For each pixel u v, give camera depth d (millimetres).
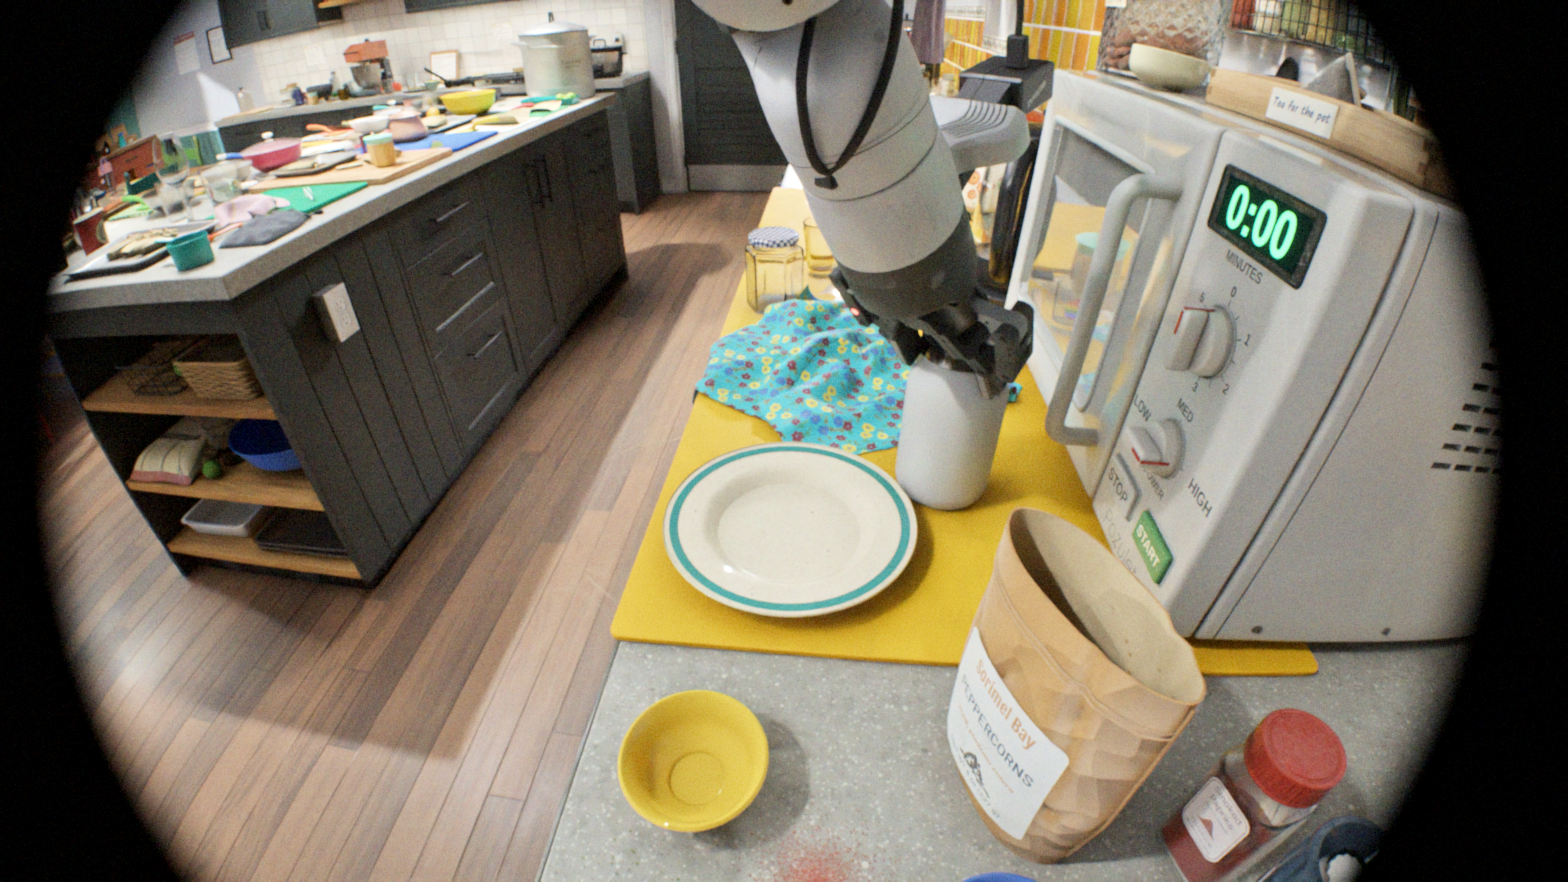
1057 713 246
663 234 4110
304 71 4621
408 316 1659
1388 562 338
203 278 1037
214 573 1694
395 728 1326
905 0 4045
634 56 4419
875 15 242
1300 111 328
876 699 391
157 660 1431
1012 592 266
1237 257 322
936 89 2948
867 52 236
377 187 1509
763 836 325
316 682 1414
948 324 382
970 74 353
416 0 4008
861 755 361
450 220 1816
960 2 2951
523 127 2168
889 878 305
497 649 1506
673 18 4257
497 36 4400
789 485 545
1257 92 366
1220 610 374
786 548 484
